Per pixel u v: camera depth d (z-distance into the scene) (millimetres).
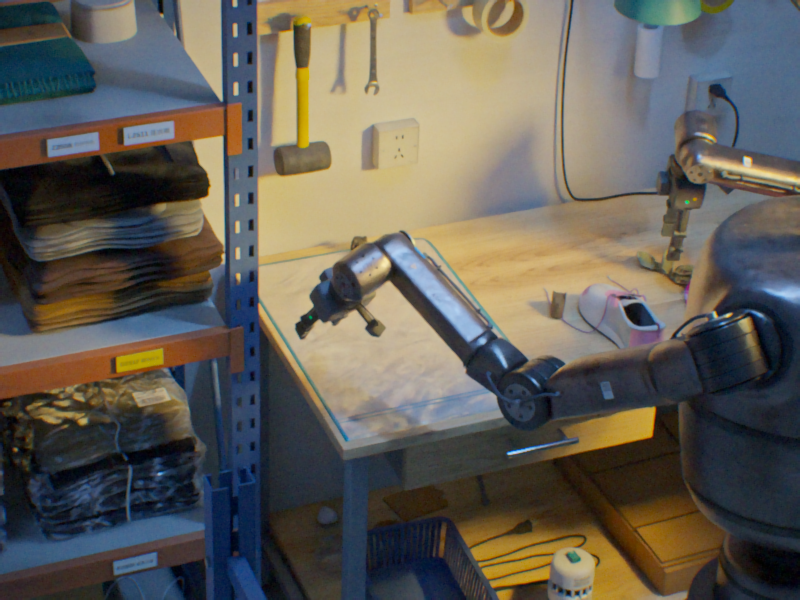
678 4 3466
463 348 3224
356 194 3938
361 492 3495
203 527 3581
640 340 3582
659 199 4148
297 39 3634
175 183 3261
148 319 3366
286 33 3691
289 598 4021
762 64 4158
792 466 3014
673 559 4017
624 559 4123
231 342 3354
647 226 4051
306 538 4145
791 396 2955
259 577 3657
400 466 3538
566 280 3863
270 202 3871
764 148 4279
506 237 3994
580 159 4105
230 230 3240
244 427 3462
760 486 3058
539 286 3841
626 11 3487
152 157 3297
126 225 3264
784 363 2923
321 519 4170
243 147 3168
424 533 4172
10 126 3040
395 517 4214
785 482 3033
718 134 4210
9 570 3463
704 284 3017
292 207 3896
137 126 3072
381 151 3866
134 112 3093
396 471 3564
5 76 3099
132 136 3077
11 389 3239
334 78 3780
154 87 3169
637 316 3712
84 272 3272
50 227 3236
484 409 3488
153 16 3397
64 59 3157
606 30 3962
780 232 3057
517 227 4029
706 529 4096
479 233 4004
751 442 3024
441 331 3253
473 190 4042
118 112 3091
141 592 4069
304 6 3655
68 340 3304
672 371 2924
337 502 4251
